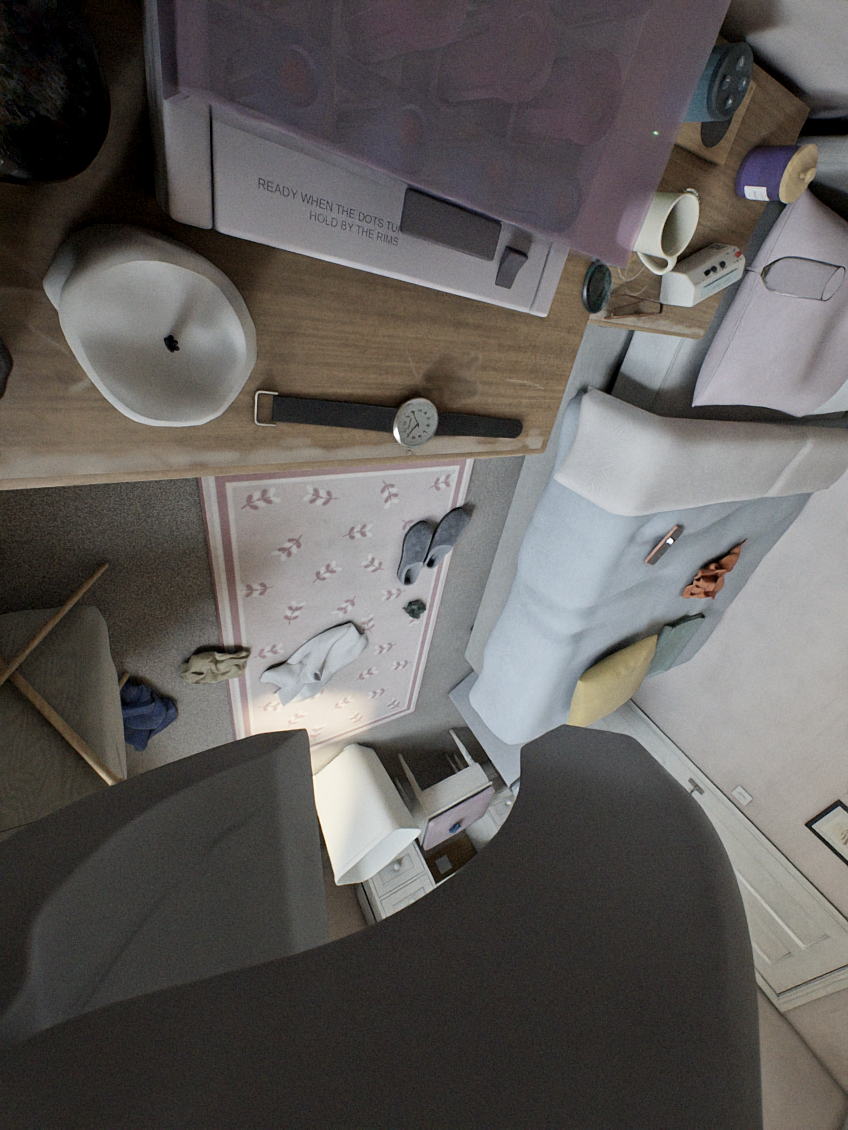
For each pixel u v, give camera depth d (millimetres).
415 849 2605
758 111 753
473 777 2656
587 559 1427
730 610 2549
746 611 2478
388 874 2482
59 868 51
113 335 185
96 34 181
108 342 185
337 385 312
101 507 1119
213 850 74
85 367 186
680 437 1115
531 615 1687
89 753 824
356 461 355
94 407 250
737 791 2686
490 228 207
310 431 321
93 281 169
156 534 1227
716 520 1655
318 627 1746
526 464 1682
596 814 55
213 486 1226
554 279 281
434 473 1597
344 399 321
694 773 2903
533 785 64
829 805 2302
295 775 101
